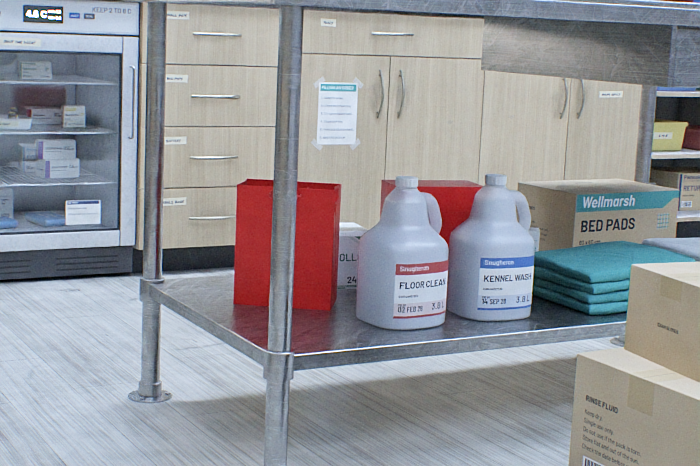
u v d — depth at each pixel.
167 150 3.938
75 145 3.810
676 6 2.381
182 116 3.943
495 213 2.455
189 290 2.617
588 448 1.804
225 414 2.634
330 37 4.153
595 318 2.527
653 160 5.731
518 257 2.450
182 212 3.998
